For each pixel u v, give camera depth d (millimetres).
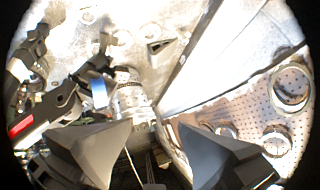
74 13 157
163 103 1556
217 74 417
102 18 232
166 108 1473
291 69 85
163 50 455
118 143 65
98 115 4538
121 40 368
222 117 416
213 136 50
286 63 90
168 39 466
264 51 167
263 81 187
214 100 451
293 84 86
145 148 5473
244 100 278
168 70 835
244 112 284
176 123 1130
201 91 582
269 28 117
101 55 205
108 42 200
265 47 158
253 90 232
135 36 378
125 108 434
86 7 164
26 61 74
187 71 667
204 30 375
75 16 168
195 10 313
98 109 1032
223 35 304
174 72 846
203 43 432
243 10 166
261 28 142
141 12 273
